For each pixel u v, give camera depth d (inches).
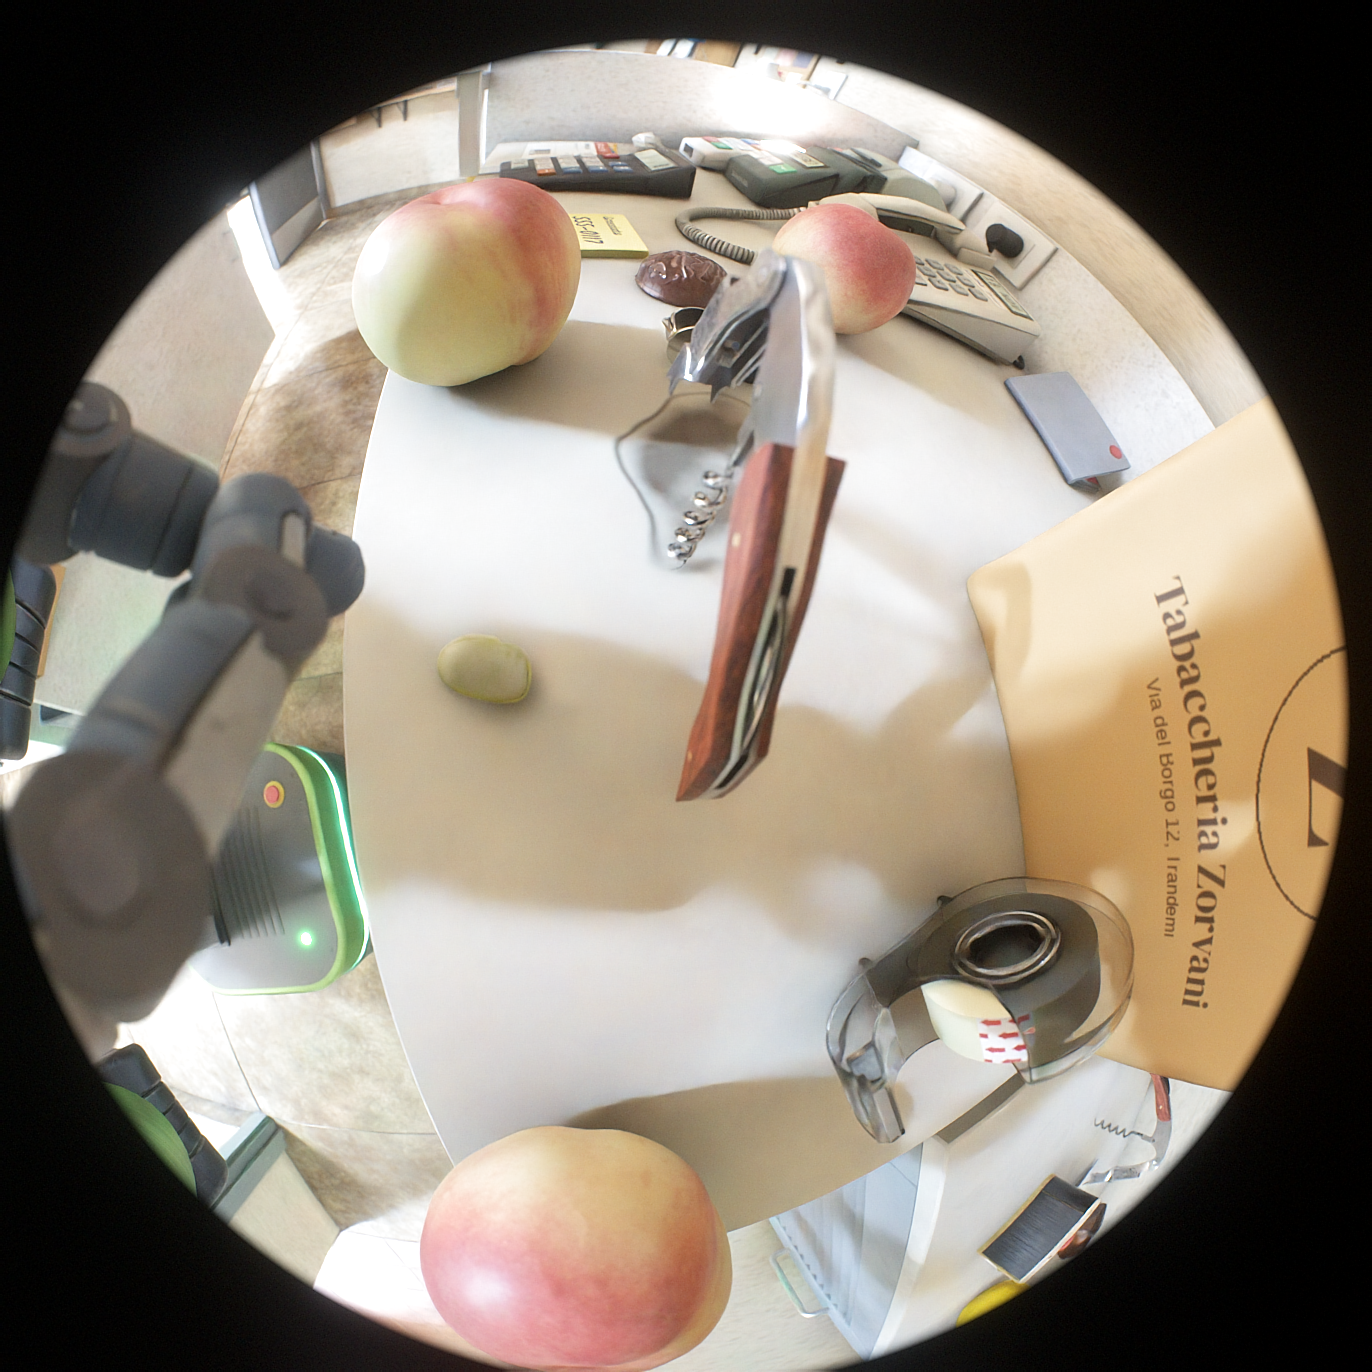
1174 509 2.67
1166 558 2.98
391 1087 27.19
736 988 4.38
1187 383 5.03
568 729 4.54
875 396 7.04
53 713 13.93
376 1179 23.28
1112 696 4.10
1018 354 8.81
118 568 16.99
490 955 3.91
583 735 4.56
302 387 37.10
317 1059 25.81
